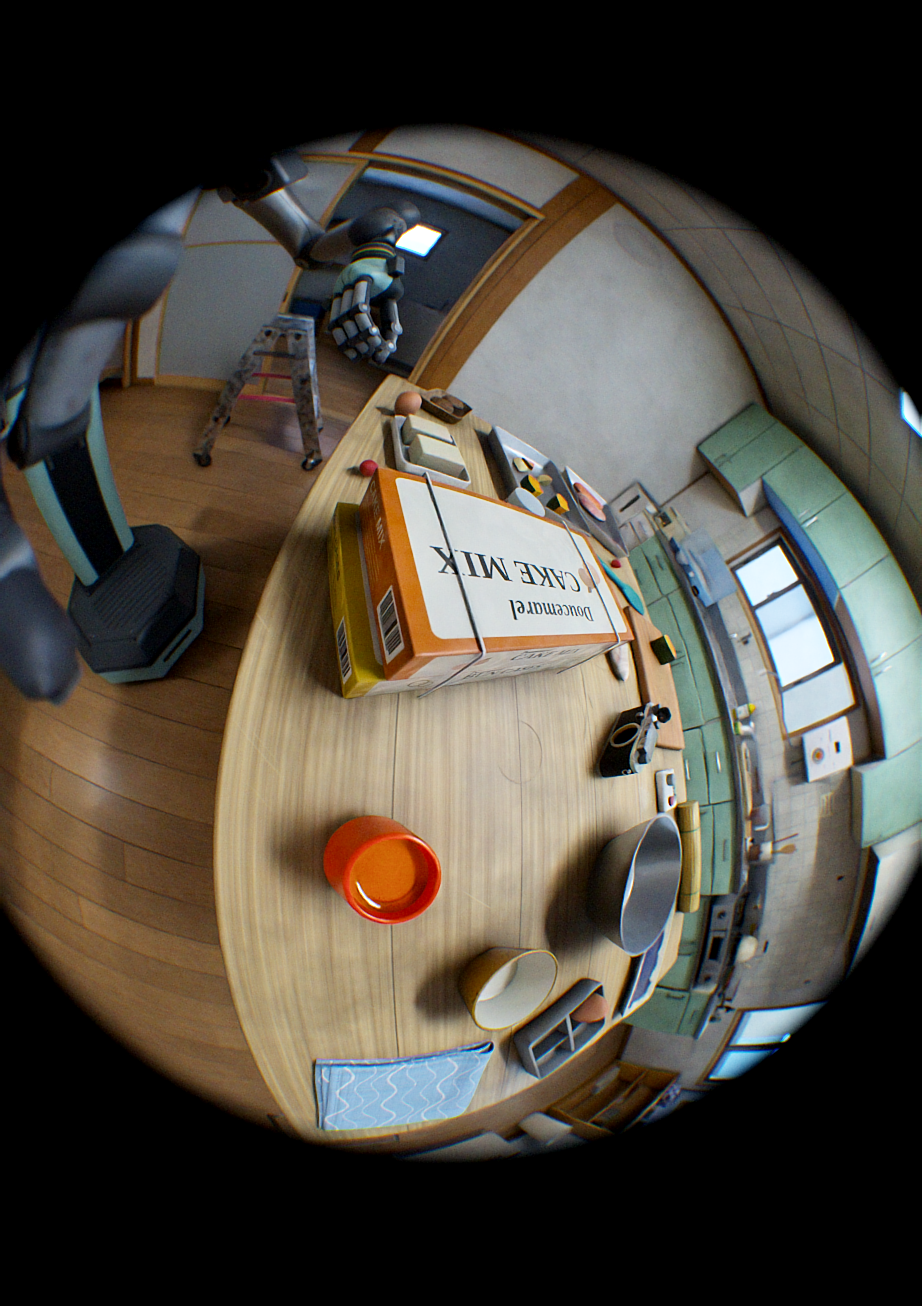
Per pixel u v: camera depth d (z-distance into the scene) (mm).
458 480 386
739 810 879
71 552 310
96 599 450
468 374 1438
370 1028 91
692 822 370
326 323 1968
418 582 173
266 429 1327
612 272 585
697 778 1187
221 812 137
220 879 114
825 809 552
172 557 638
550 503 536
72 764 370
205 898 486
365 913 110
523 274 746
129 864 376
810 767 720
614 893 198
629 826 324
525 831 245
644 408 1443
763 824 931
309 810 169
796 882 491
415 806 208
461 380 1481
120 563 520
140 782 531
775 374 535
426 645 159
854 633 546
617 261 495
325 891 147
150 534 606
